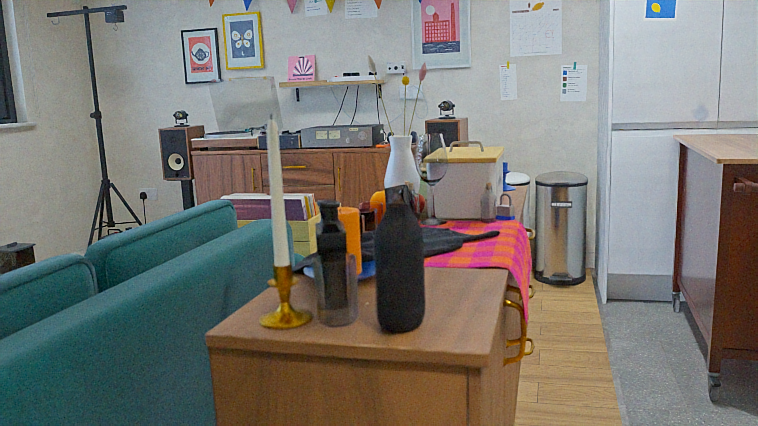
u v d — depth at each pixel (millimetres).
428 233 1486
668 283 3160
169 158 3959
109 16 3792
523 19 3636
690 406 2141
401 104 3919
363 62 3927
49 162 4102
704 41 2835
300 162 3657
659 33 2877
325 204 1002
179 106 4315
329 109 4044
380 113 3964
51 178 4121
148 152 4450
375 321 945
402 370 863
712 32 2819
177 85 4287
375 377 875
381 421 887
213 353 937
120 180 4557
